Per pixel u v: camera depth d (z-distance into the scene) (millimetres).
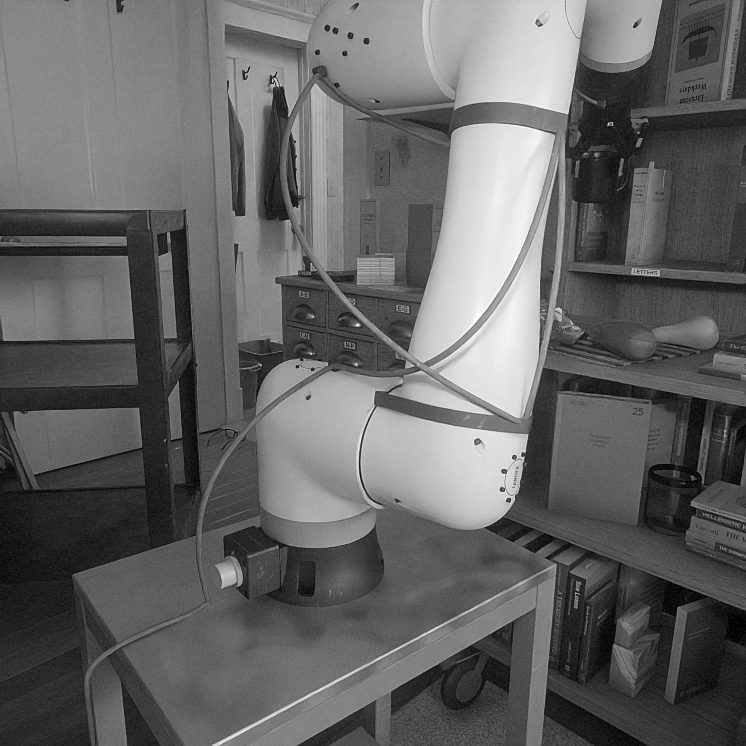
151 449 1508
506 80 553
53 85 2460
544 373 1498
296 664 621
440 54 607
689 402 1398
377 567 753
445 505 580
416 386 589
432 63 614
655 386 1030
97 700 786
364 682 626
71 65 2490
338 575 714
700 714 1172
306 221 4372
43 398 1449
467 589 745
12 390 1436
